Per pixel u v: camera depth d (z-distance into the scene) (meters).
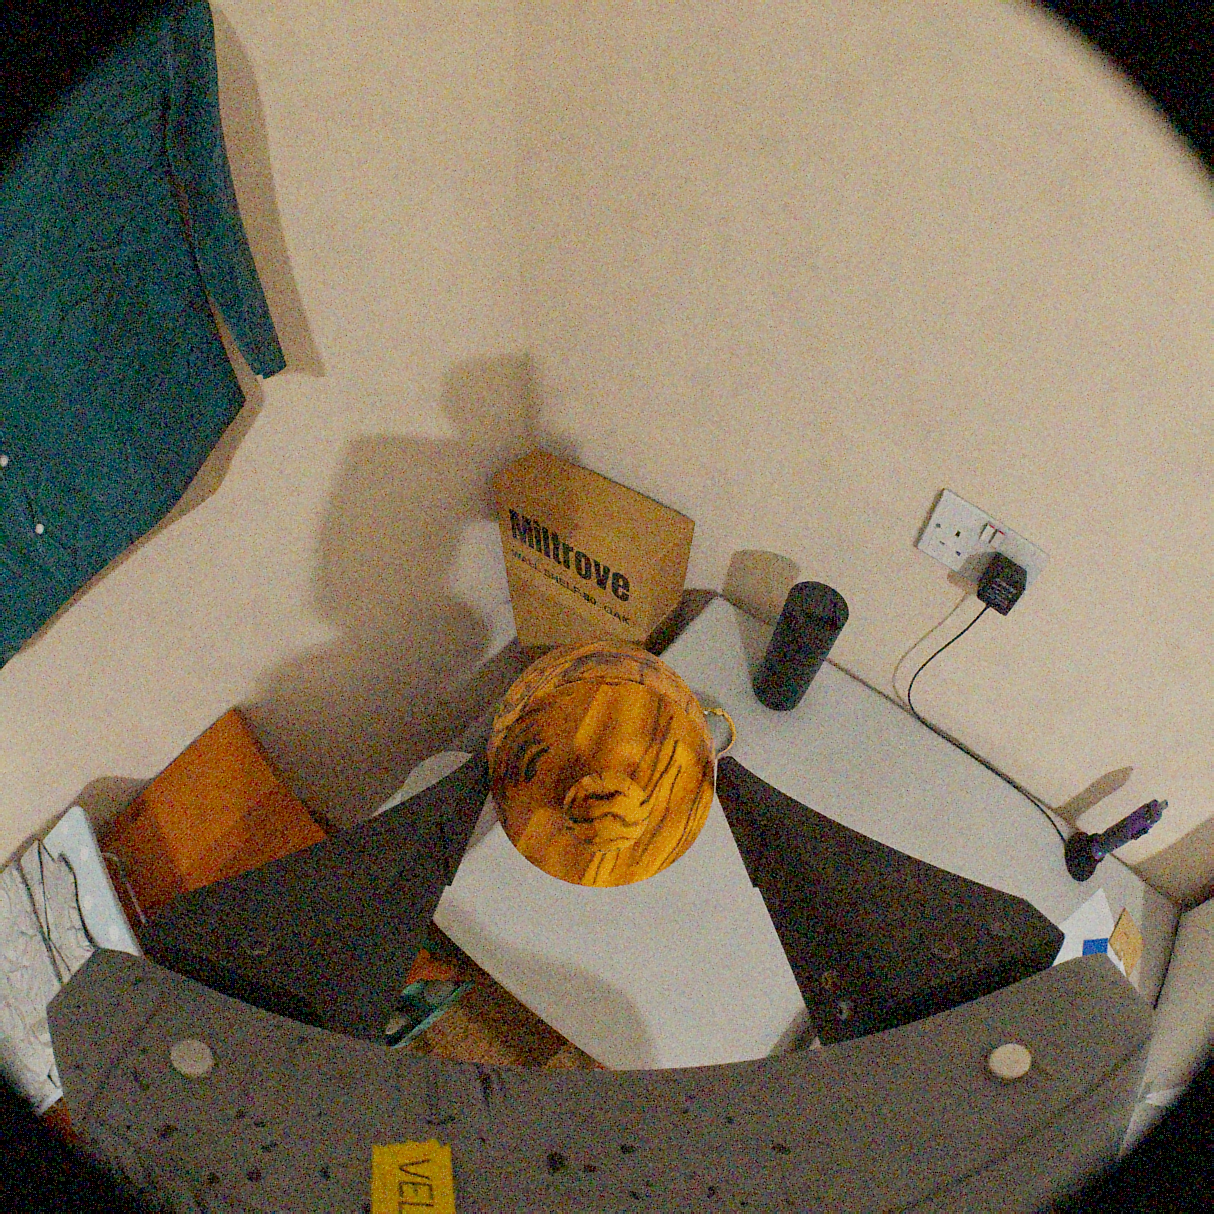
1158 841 0.413
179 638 0.539
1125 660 0.395
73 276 0.183
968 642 0.564
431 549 0.865
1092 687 0.446
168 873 0.467
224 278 0.332
